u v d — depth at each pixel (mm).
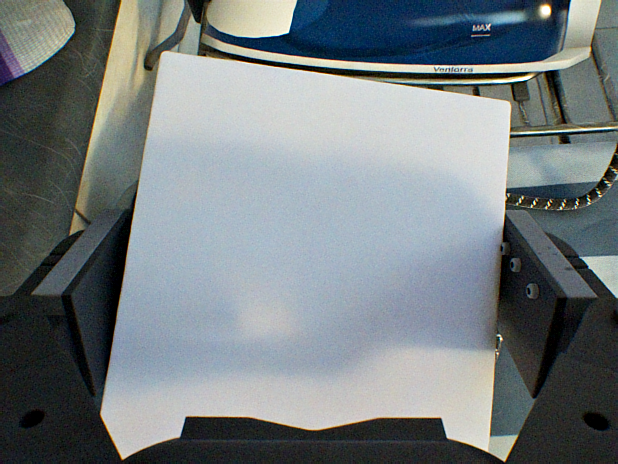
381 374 104
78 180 340
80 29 373
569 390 59
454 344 106
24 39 362
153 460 57
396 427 63
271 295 104
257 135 108
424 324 106
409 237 108
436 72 390
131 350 101
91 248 100
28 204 314
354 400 103
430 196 110
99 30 380
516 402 291
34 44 360
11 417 55
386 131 111
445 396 104
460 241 109
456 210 110
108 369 100
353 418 102
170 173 106
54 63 361
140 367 100
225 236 105
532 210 339
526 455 51
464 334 106
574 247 325
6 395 58
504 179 112
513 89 395
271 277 105
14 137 336
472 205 110
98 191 417
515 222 110
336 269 106
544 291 91
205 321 102
